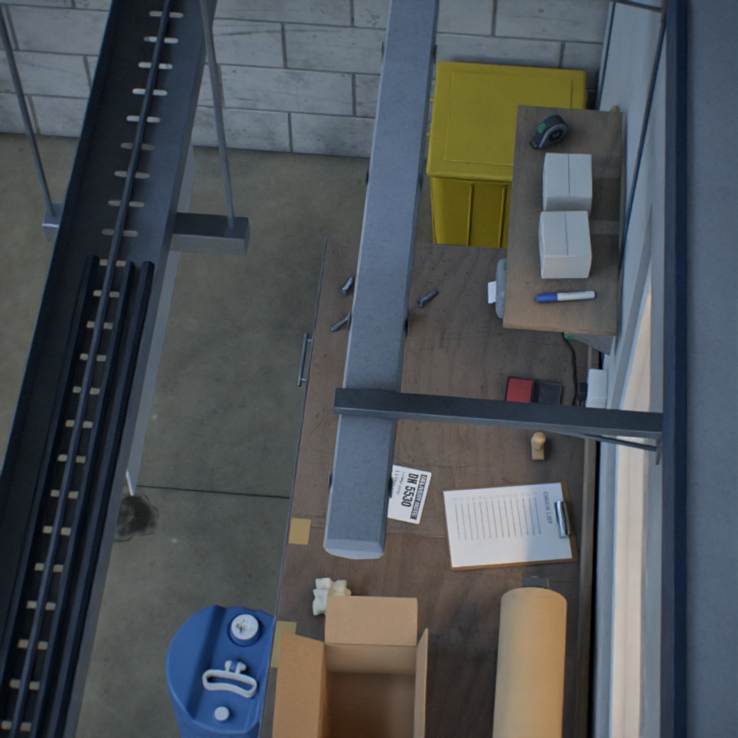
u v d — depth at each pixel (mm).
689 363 2786
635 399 4110
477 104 5609
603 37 5635
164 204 2447
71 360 2286
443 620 4335
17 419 2222
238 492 5549
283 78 5944
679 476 2668
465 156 5498
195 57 2591
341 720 4197
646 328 3864
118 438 2232
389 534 4461
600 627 4047
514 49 5720
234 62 5901
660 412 3108
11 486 2213
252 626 4613
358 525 2863
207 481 5570
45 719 2049
